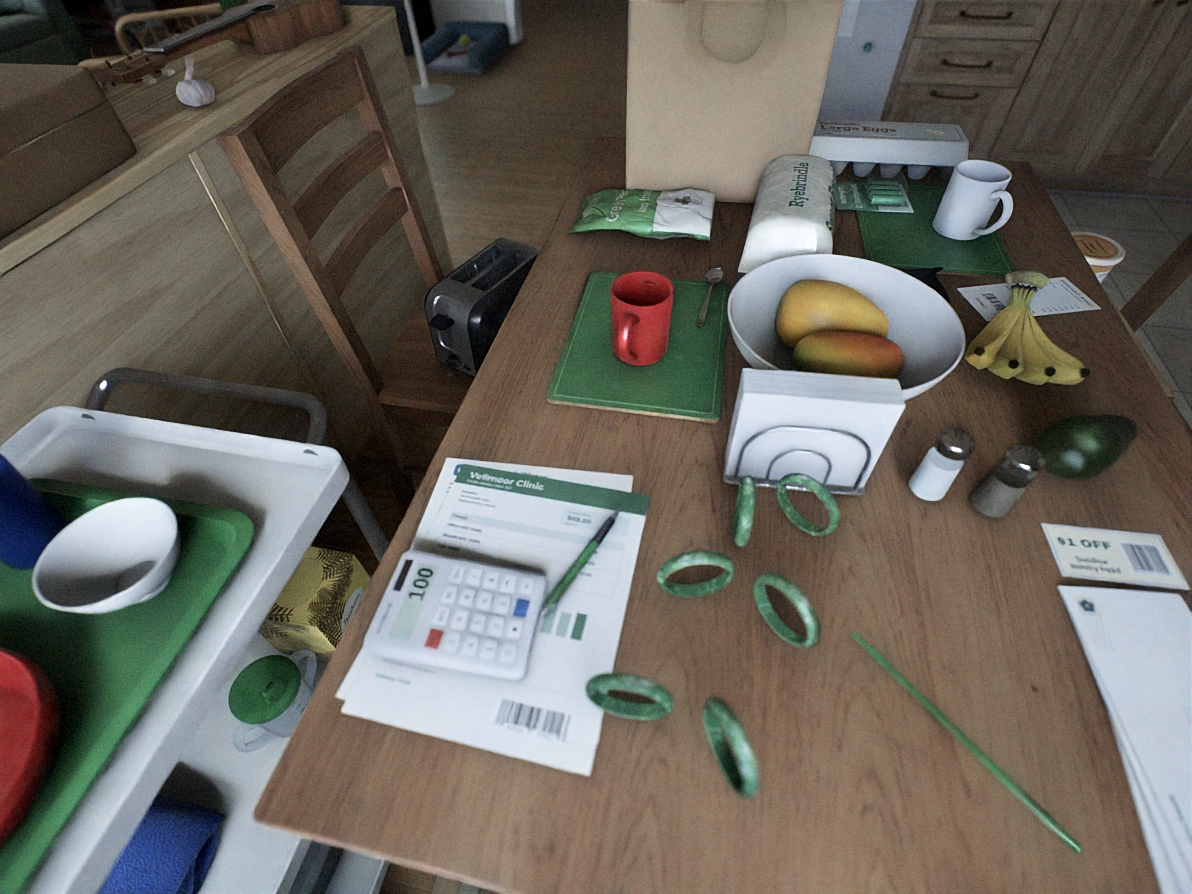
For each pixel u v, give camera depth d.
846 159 1.093
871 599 0.561
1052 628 0.538
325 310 1.044
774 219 0.821
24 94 0.767
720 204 1.070
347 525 1.541
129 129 0.984
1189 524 0.605
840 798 0.455
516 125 3.247
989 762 0.464
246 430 1.187
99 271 0.860
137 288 0.920
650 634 0.544
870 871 0.424
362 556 1.478
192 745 0.778
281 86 1.142
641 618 0.555
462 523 0.627
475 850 0.439
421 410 1.213
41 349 0.800
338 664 0.534
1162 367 1.848
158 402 0.985
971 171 0.944
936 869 0.424
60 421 0.733
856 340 0.681
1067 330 0.812
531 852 0.437
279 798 0.465
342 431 1.512
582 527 0.619
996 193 0.888
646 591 0.573
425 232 1.345
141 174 0.896
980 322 0.829
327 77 1.026
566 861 0.433
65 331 0.826
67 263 0.816
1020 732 0.482
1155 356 1.882
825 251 0.819
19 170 0.759
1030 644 0.529
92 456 0.706
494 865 0.433
